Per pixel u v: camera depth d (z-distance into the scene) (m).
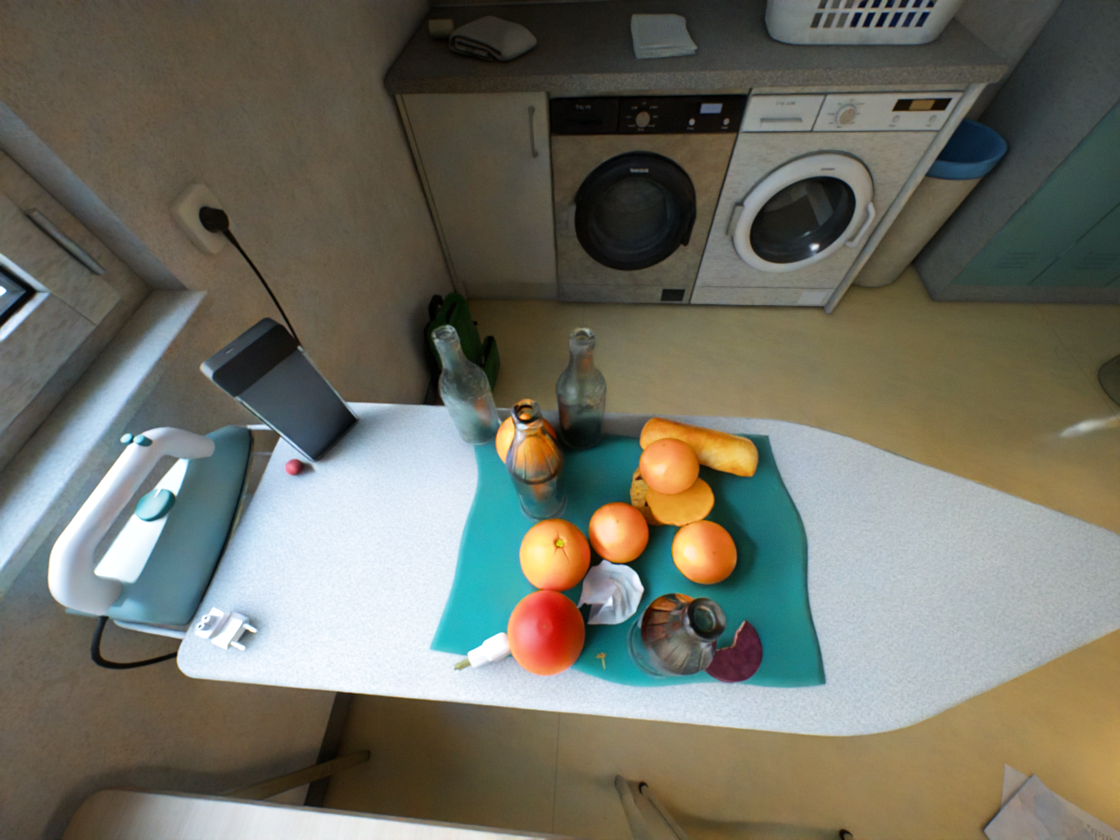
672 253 1.684
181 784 0.700
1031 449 1.515
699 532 0.465
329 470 0.598
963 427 1.573
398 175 1.366
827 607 0.478
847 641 0.460
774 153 1.386
